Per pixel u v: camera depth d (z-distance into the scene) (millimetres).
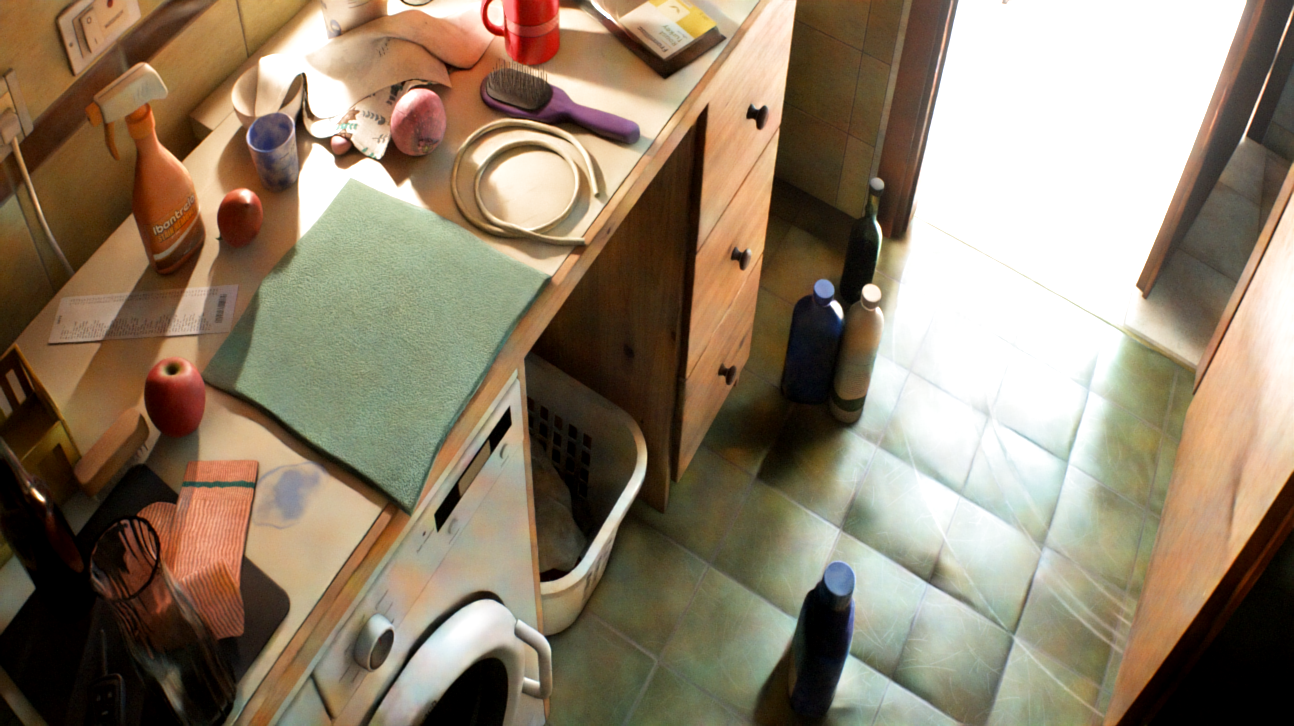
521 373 1256
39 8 1076
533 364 1981
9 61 1061
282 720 989
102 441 1026
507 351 1159
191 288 1191
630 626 1979
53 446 977
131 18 1203
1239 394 1773
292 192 1286
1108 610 2019
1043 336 2419
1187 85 3020
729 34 1493
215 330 1158
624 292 1789
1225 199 2735
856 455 2214
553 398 1994
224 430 1084
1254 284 1980
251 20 1418
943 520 2131
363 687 1134
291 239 1241
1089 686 1926
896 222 2546
